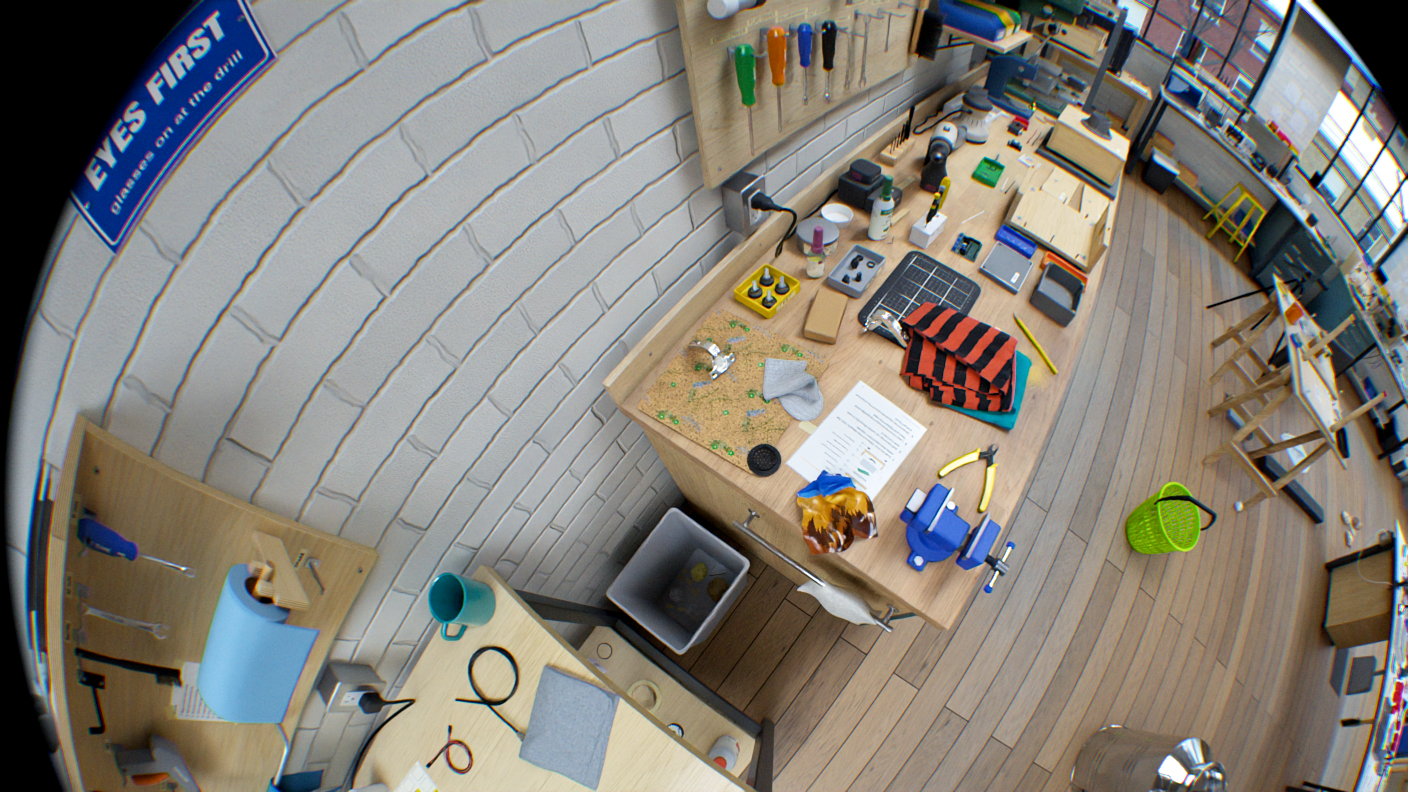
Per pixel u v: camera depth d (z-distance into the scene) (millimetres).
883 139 975
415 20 166
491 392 581
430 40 196
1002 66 981
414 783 614
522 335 571
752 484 755
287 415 310
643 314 778
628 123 466
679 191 639
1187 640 1398
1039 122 1122
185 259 123
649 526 1403
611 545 1240
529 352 602
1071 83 1398
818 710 1462
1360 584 964
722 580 1567
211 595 256
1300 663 1227
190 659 227
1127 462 1654
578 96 379
